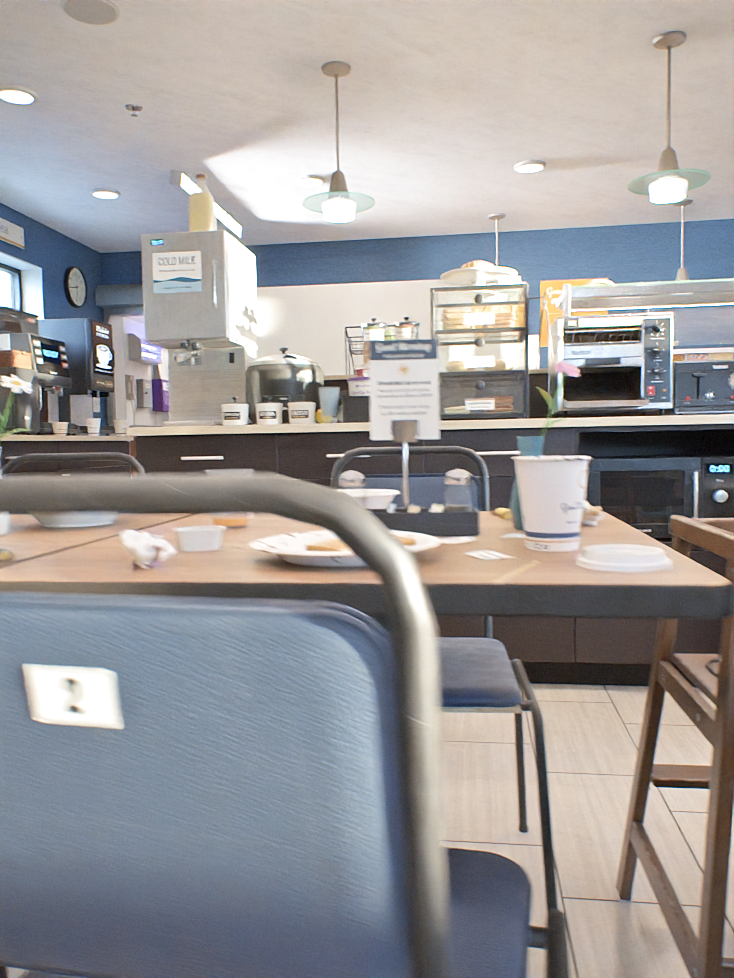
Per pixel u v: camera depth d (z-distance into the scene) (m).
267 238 6.225
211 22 3.039
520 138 4.260
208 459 2.928
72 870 0.424
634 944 1.409
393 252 6.280
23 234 5.440
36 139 4.159
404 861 0.384
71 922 0.433
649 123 4.097
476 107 3.853
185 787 0.395
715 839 1.074
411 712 0.358
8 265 5.559
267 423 2.940
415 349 1.170
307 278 6.384
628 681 2.861
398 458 2.834
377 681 0.363
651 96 3.774
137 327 7.308
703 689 1.245
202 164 4.563
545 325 6.131
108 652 0.389
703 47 3.314
